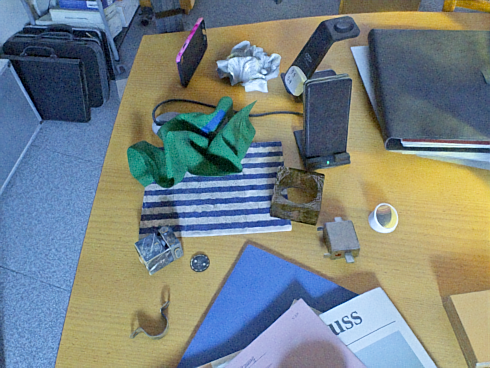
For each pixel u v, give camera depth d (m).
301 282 0.683
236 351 0.623
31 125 1.894
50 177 1.790
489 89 0.843
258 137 0.882
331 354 0.601
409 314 0.654
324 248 0.724
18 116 1.804
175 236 0.700
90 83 1.931
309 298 0.667
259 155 0.847
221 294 0.675
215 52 1.055
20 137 1.827
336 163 0.819
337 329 0.623
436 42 0.935
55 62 1.852
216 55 1.048
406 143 0.800
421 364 0.595
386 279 0.689
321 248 0.724
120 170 0.841
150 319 0.662
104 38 2.017
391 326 0.625
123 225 0.765
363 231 0.742
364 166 0.827
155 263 0.690
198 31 1.015
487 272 0.691
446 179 0.803
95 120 1.983
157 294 0.685
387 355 0.600
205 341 0.633
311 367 0.592
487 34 0.949
